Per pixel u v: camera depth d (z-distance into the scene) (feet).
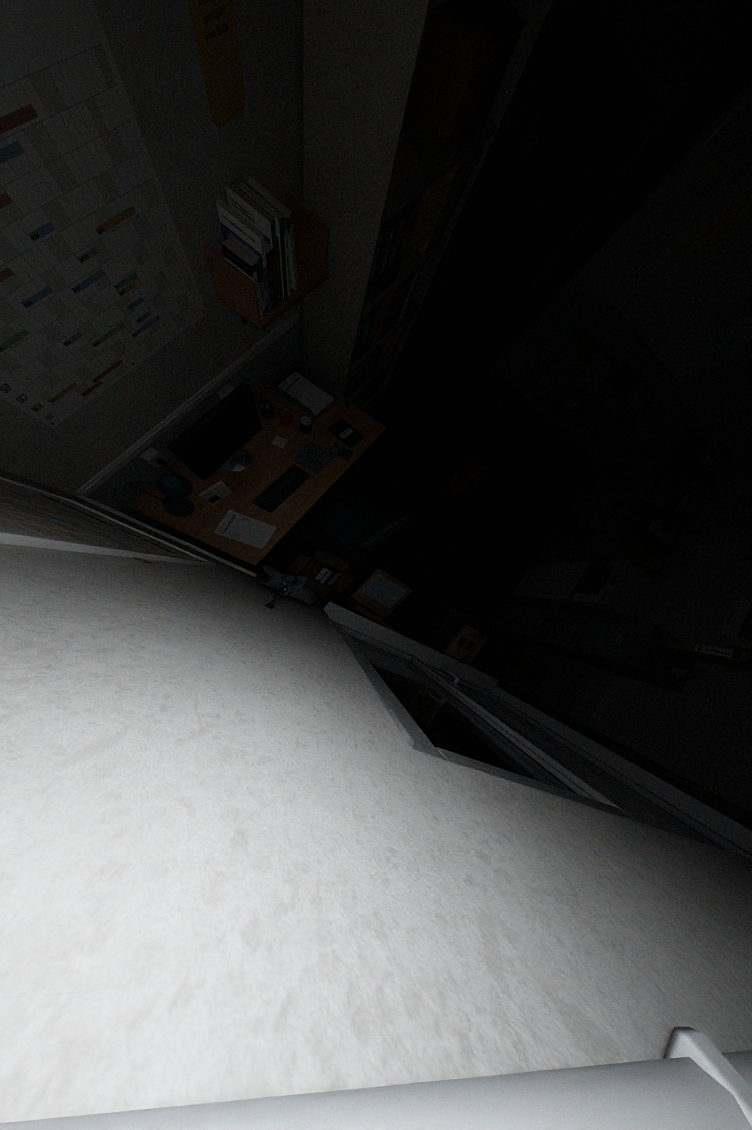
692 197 4.840
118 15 1.531
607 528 8.289
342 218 3.063
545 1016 0.295
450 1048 0.239
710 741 4.928
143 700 0.481
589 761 3.294
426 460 8.649
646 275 5.860
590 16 5.571
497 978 0.310
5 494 1.508
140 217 2.167
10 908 0.204
